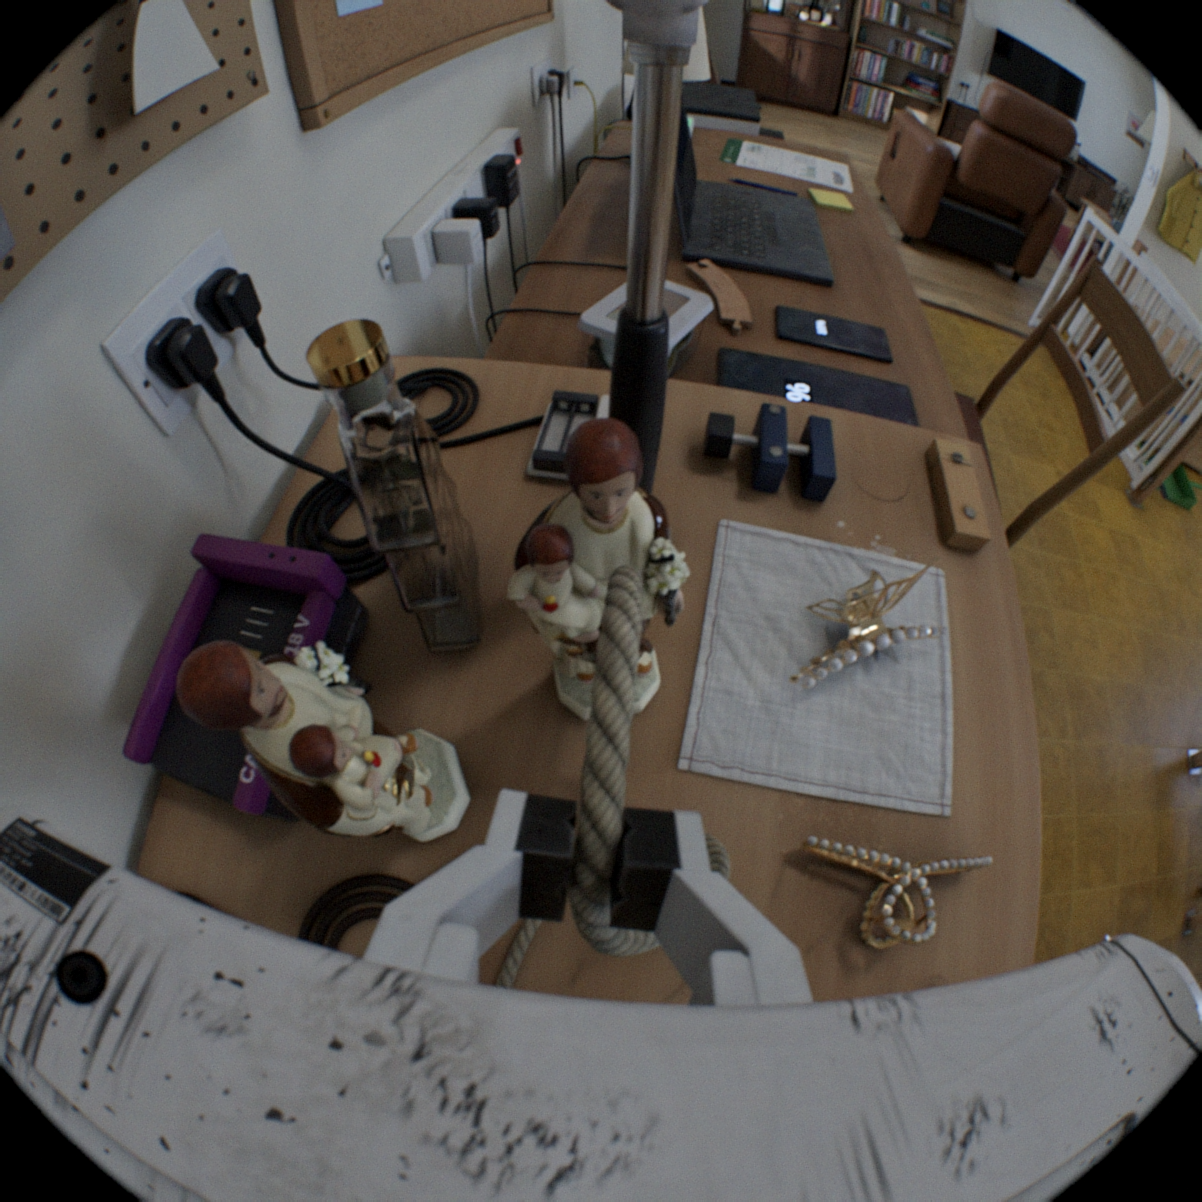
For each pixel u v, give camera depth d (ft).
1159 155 2.603
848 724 0.993
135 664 0.899
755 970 0.207
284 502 1.258
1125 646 4.017
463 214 1.645
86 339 0.634
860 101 11.054
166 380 0.823
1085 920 2.887
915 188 6.416
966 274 7.124
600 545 0.568
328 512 1.214
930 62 9.053
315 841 0.893
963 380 5.701
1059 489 2.364
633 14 0.238
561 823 0.298
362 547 1.192
